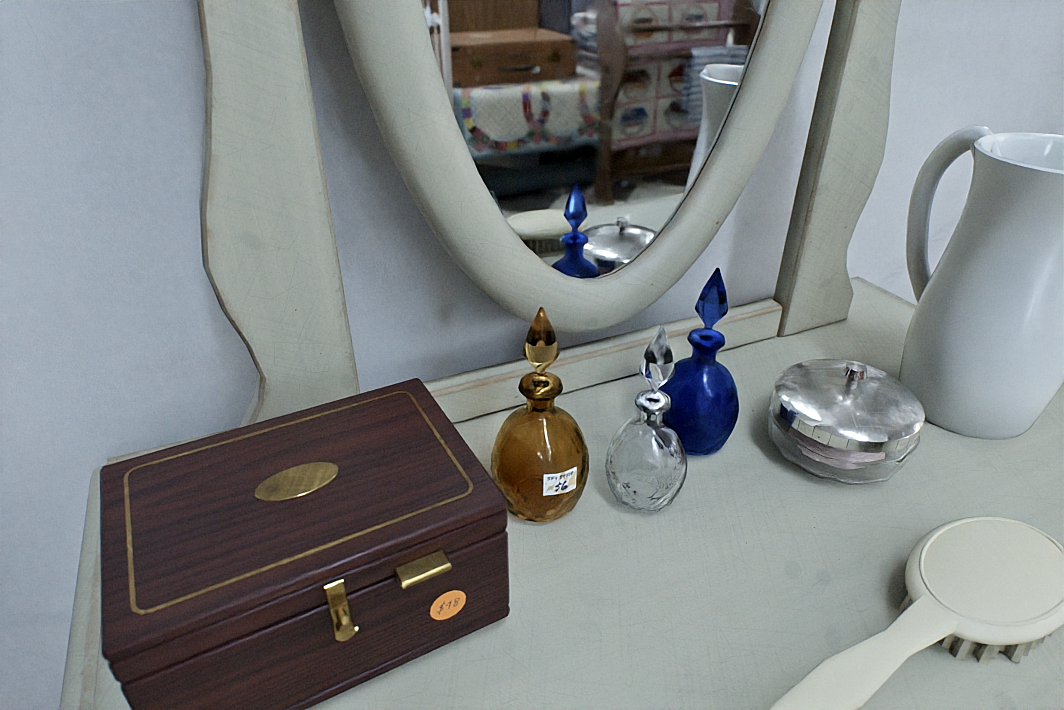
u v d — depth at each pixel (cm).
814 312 63.3
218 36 33.3
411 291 55.0
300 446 35.2
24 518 50.6
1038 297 44.5
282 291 40.9
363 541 29.8
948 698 33.6
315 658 30.7
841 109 52.6
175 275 46.8
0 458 47.8
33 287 43.5
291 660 30.0
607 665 35.1
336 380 45.4
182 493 32.3
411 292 55.1
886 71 52.7
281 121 36.4
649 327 65.0
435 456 34.6
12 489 49.2
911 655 35.6
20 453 48.2
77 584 40.6
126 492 32.3
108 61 39.5
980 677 34.6
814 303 62.7
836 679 31.4
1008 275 44.9
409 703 33.4
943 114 71.3
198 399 51.8
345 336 44.1
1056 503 45.1
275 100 35.8
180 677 27.4
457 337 59.1
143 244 45.0
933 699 33.6
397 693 33.8
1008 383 47.4
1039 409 49.2
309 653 30.4
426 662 35.2
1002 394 47.9
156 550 29.3
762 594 38.9
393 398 38.9
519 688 34.0
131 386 49.2
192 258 46.7
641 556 41.2
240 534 30.1
